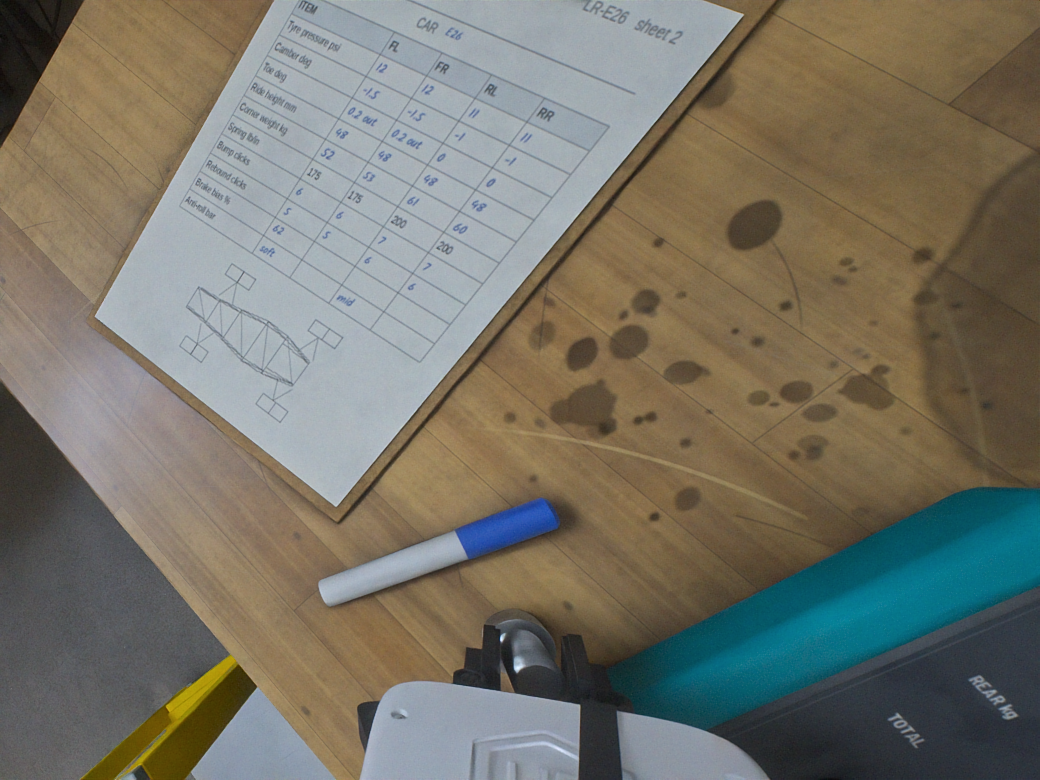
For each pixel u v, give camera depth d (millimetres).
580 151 241
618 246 242
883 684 185
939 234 202
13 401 1561
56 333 376
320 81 287
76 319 368
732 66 223
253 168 305
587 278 247
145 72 336
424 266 271
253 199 306
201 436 334
